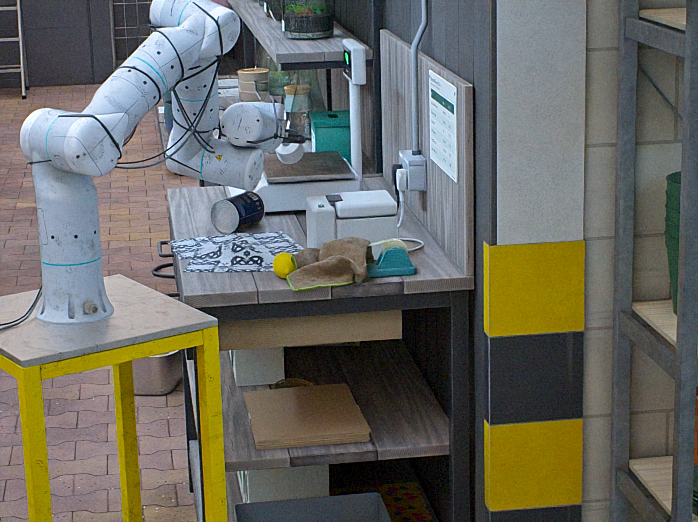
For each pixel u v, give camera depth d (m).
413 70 3.774
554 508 3.428
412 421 3.705
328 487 3.852
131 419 3.587
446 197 3.563
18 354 2.983
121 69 3.141
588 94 3.215
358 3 4.876
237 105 3.484
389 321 3.483
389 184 4.352
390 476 4.215
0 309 3.282
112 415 5.200
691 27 2.775
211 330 3.174
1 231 7.783
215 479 3.254
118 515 4.415
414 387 3.936
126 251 7.328
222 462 3.255
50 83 12.576
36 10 12.415
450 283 3.404
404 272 3.424
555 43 3.167
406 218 3.951
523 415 3.361
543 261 3.279
